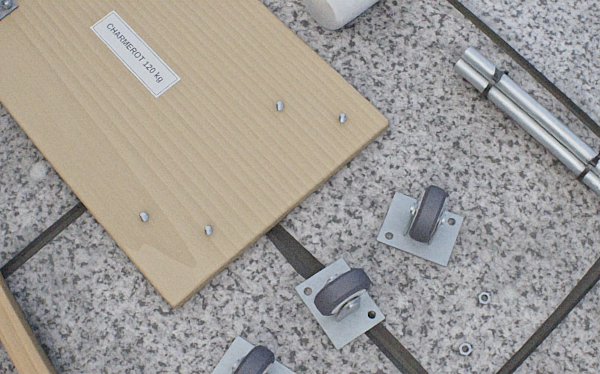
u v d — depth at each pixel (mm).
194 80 730
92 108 718
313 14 766
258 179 695
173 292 657
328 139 710
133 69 733
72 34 748
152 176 695
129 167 697
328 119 717
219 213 683
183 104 721
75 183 691
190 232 676
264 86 729
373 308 670
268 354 600
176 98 723
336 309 626
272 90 727
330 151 706
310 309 669
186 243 673
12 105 719
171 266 665
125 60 737
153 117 716
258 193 690
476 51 729
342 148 707
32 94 723
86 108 718
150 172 696
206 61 738
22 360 620
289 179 695
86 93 724
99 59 737
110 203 685
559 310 679
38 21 753
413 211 653
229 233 677
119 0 762
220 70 734
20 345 625
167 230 677
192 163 700
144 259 667
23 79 729
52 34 748
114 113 717
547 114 706
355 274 618
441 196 642
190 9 759
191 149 705
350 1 731
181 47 743
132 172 696
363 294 675
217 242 673
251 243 682
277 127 714
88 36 747
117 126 712
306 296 673
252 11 759
